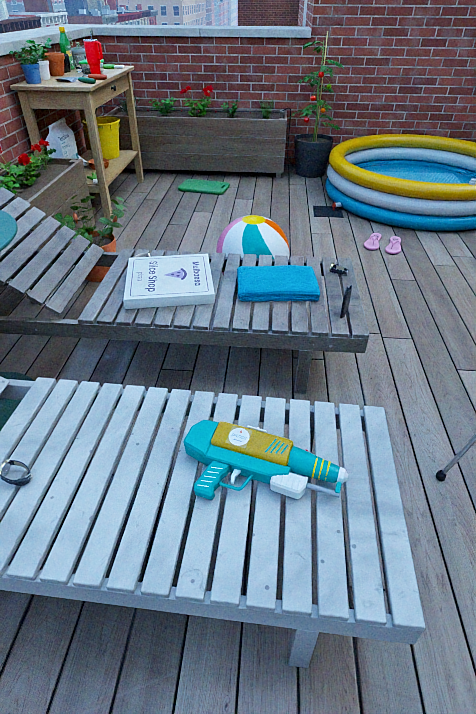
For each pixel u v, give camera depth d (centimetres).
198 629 118.2
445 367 201.3
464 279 263.1
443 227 309.9
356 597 93.9
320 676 110.2
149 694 107.2
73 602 123.3
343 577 97.1
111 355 207.0
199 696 106.9
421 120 403.7
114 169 338.7
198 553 101.2
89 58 289.7
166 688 108.2
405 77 384.5
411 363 203.3
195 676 110.1
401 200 307.4
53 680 109.3
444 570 130.5
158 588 95.2
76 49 330.5
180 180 399.3
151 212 341.1
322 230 316.7
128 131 388.8
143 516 108.3
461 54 371.2
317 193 374.8
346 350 171.5
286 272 192.5
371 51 375.1
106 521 107.2
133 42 385.3
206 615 98.4
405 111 400.4
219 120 377.3
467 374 197.6
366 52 375.8
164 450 123.9
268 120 374.2
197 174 412.5
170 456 122.3
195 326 170.4
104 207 316.8
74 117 364.1
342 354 208.2
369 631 93.5
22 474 117.7
